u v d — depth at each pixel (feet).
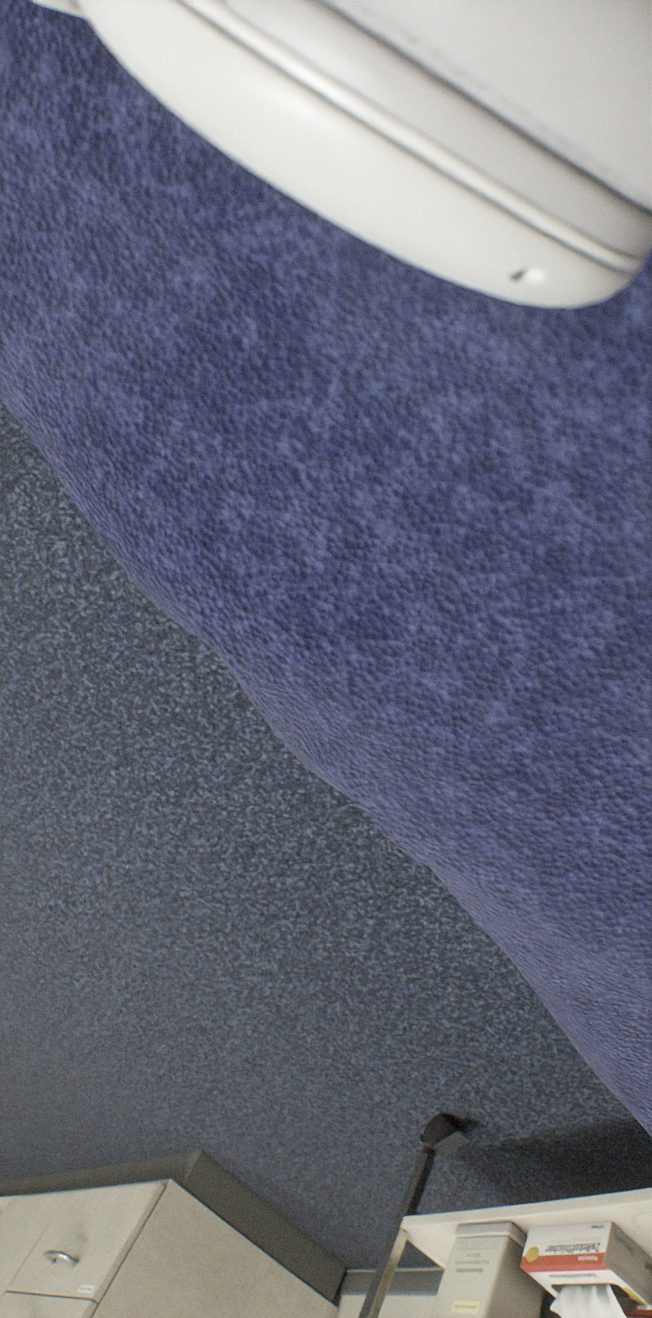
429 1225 4.291
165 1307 5.708
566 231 0.295
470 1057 4.535
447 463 0.592
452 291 0.515
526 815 0.700
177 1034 5.600
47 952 5.695
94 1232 6.214
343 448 0.612
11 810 4.946
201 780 4.161
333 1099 5.300
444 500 0.604
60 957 5.659
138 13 0.274
